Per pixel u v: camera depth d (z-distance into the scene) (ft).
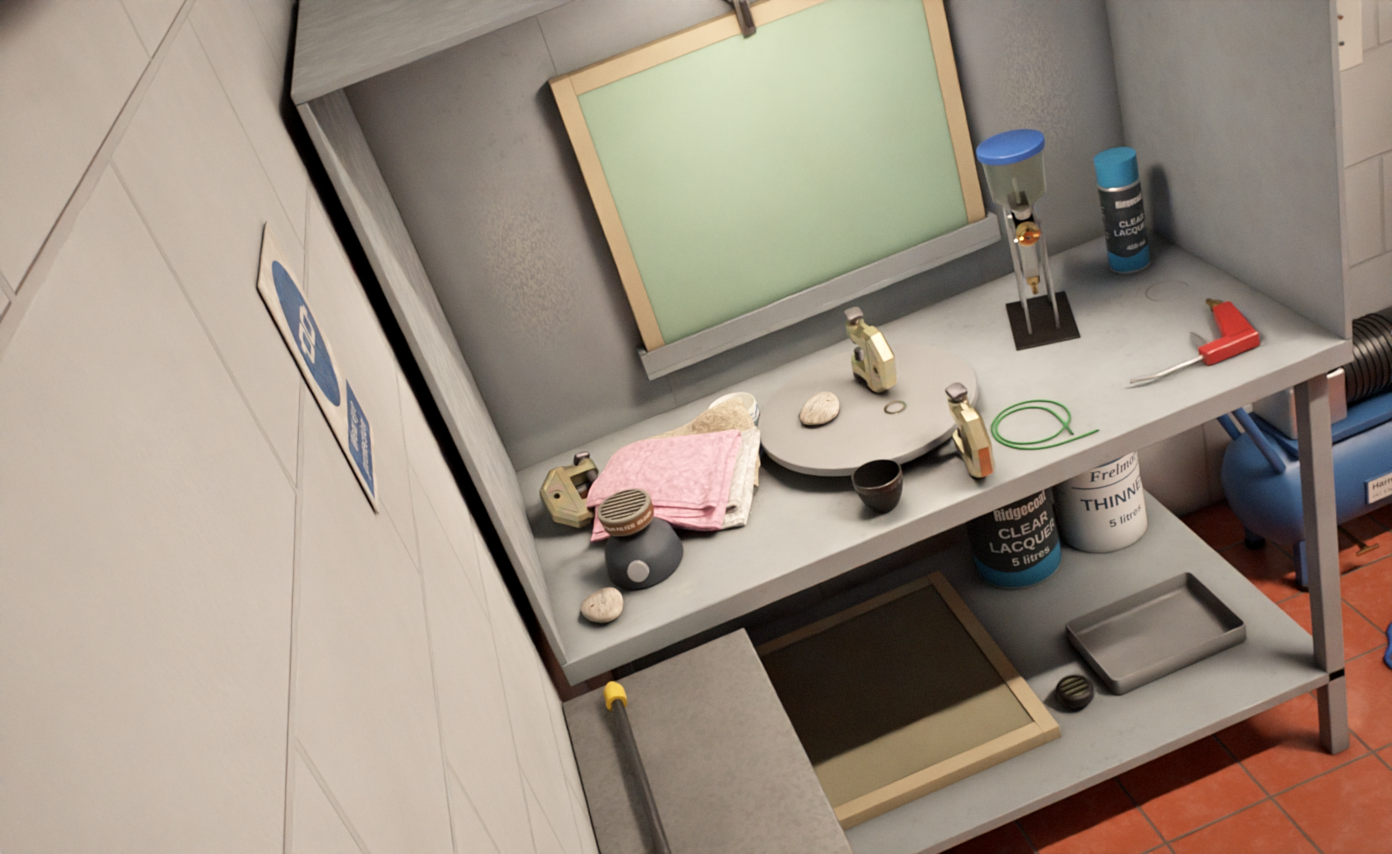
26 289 1.620
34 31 2.082
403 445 4.249
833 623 8.605
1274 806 7.361
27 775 1.170
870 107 6.781
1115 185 6.862
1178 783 7.678
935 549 9.156
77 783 1.254
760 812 4.942
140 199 2.303
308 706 2.087
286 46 5.528
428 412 5.299
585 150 6.495
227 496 2.107
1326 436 6.413
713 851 4.852
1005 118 7.096
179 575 1.749
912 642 8.252
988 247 7.428
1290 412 8.099
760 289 7.091
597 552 6.414
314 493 2.723
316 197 4.567
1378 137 8.538
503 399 7.100
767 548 6.030
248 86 4.050
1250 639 7.556
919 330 7.297
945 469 6.131
